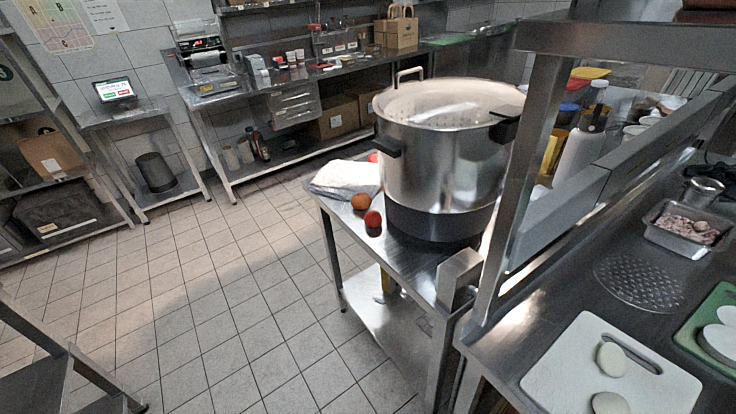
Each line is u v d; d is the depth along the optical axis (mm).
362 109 3200
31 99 2147
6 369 1613
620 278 742
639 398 528
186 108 2691
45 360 1043
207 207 2693
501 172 710
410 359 1251
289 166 3181
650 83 2383
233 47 2673
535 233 502
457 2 3816
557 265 793
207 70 2343
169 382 1481
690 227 808
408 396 1339
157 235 2431
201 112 2800
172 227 2499
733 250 781
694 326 623
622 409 500
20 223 2378
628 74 4600
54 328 1797
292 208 2565
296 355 1533
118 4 2178
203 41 2254
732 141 2091
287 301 1804
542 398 541
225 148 2689
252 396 1396
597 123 842
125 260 2224
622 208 947
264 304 1801
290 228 2356
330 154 3320
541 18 286
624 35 240
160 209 2735
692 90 2164
